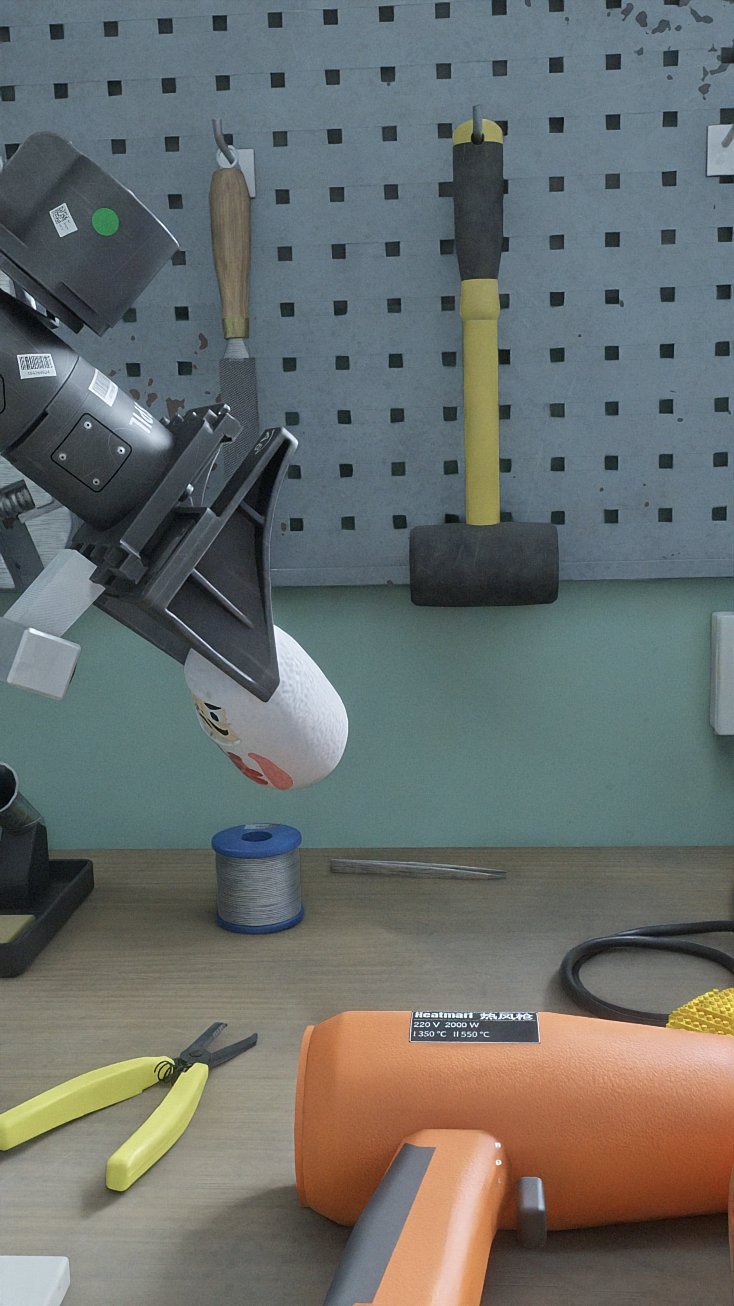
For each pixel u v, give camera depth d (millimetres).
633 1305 440
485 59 841
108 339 891
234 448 858
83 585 553
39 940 755
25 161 508
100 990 707
